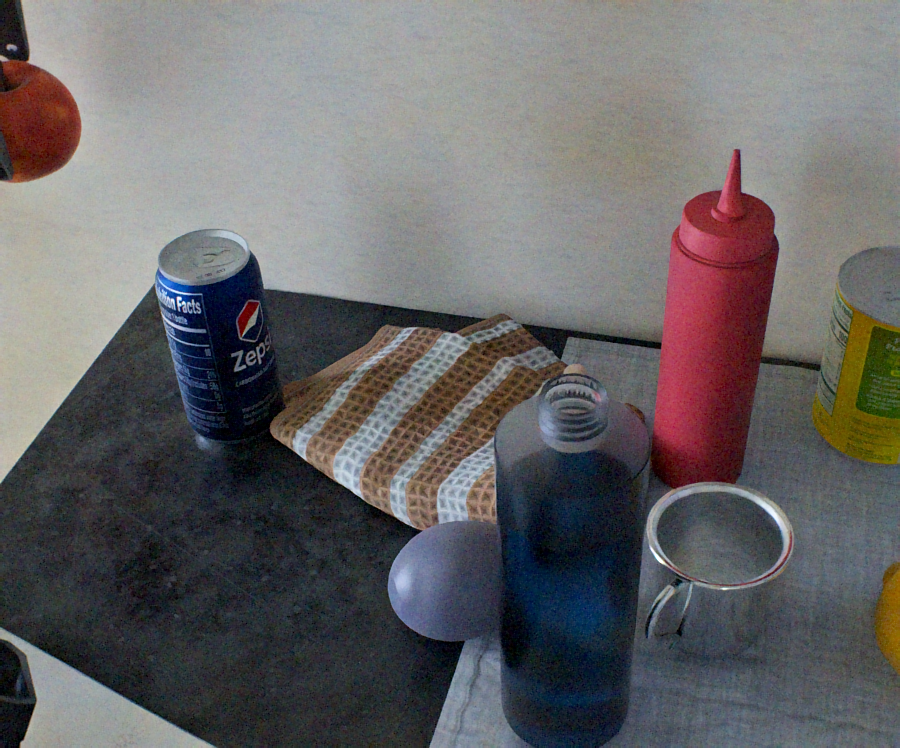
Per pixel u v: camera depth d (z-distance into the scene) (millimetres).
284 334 823
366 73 735
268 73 754
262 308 699
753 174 709
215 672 614
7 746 468
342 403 737
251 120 779
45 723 581
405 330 791
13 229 899
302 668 614
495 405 723
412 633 628
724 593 564
